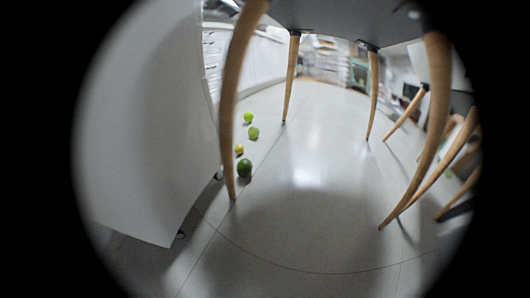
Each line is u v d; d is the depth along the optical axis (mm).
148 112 62
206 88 170
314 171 318
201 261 110
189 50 76
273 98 863
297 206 247
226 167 184
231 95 114
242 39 67
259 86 1127
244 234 198
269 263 141
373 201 202
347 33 87
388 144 364
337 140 413
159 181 103
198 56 106
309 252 154
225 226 210
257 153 393
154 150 91
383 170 266
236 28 52
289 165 344
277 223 219
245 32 60
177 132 138
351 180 274
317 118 555
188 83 122
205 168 225
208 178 238
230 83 103
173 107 113
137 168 51
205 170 226
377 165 290
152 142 85
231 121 139
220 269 108
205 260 117
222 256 142
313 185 285
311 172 317
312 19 76
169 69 64
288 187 289
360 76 1327
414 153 257
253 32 65
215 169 258
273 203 258
